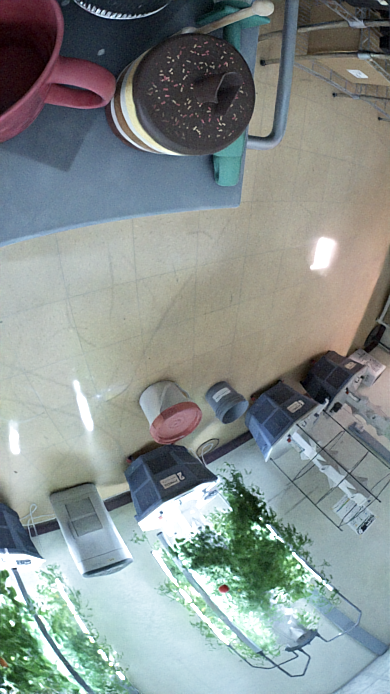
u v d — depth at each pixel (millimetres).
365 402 2492
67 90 120
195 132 140
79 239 909
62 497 1497
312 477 2413
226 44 112
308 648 867
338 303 2540
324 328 2630
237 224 1322
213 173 244
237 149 212
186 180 232
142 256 1111
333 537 1837
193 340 1572
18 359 962
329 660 698
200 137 143
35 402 1110
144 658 748
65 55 111
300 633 774
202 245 1267
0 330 856
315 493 2257
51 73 72
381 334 4215
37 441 1221
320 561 1641
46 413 1181
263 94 984
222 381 1982
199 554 1047
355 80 933
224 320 1643
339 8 535
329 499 2190
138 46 136
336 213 1772
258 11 83
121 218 217
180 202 241
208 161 234
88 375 1243
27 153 141
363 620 1016
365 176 1764
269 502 2186
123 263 1074
